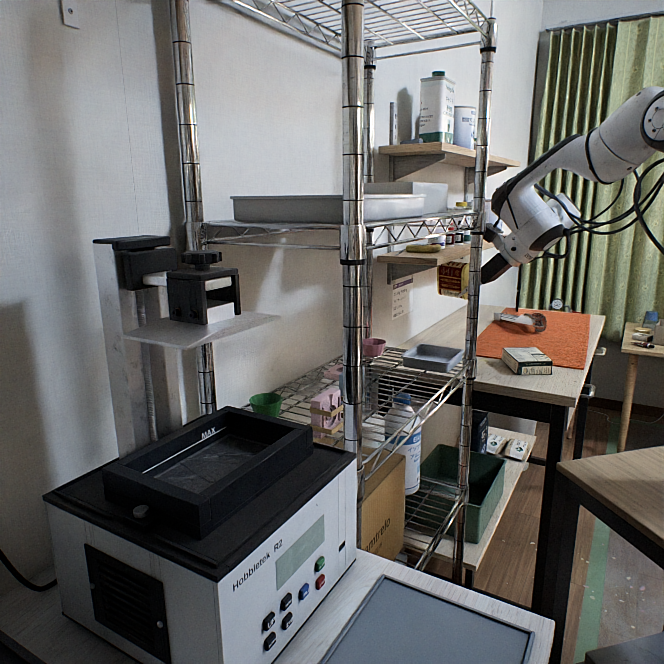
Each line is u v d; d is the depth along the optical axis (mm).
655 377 2777
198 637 430
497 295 2560
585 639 1413
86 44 602
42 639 528
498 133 2217
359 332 646
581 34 2589
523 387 1179
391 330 1472
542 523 1234
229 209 841
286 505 486
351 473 585
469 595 580
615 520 893
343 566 596
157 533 452
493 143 2167
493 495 1539
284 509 484
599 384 2927
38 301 589
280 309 995
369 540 873
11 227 554
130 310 526
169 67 706
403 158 1314
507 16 2123
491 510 1540
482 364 1343
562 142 1070
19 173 555
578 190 2664
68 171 601
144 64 672
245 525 462
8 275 557
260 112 878
